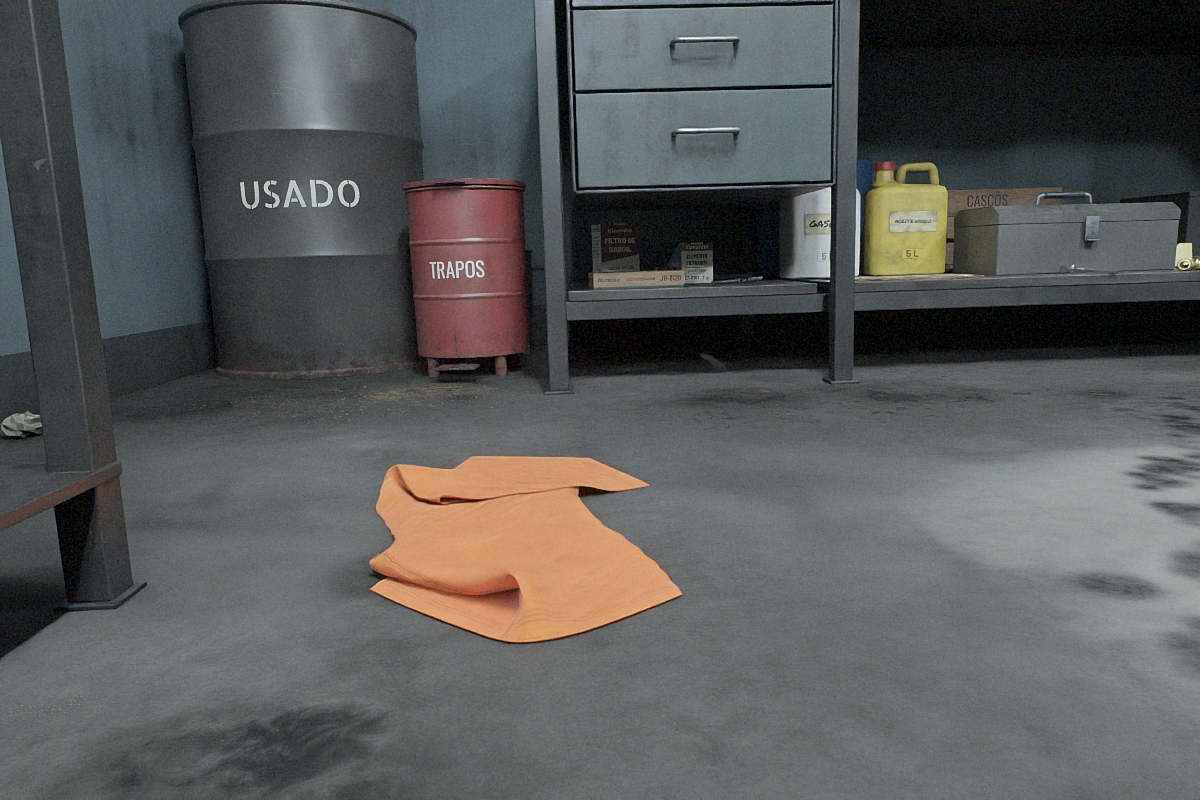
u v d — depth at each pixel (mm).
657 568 720
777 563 729
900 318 2717
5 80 612
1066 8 2177
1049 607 623
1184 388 1536
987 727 470
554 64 1596
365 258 2073
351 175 2034
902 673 532
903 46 2529
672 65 1602
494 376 1988
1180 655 545
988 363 1949
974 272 2035
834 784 423
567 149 2591
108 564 676
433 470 989
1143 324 2751
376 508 920
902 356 2126
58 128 631
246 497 994
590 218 2628
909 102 2607
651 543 790
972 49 2533
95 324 670
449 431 1349
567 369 1693
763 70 1610
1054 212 1937
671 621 619
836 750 452
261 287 2032
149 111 2032
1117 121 2641
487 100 2559
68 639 620
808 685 521
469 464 1113
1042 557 724
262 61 1941
